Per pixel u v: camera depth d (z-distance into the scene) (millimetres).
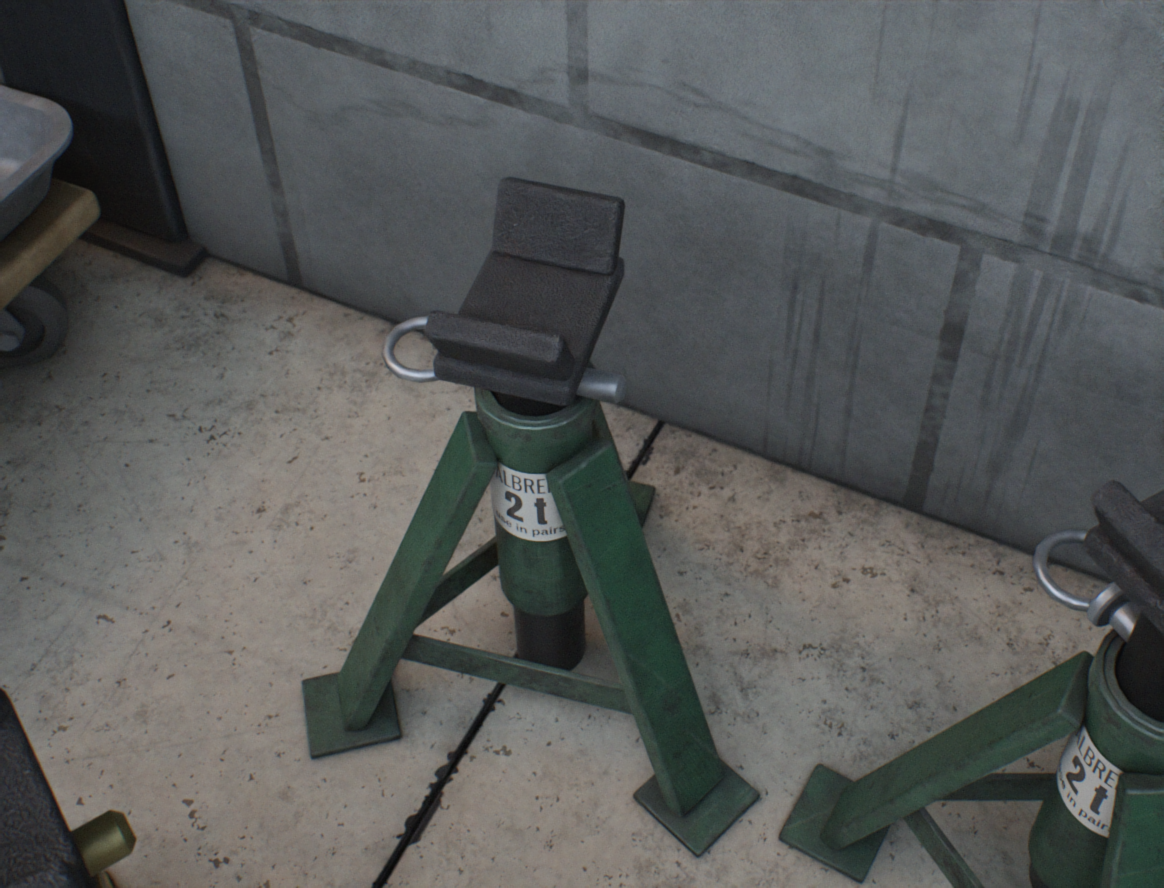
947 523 909
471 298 634
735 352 887
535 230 645
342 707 796
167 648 833
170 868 745
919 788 678
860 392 865
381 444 941
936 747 689
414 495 914
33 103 889
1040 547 599
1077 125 686
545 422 650
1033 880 688
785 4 709
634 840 763
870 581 880
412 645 762
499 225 647
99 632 839
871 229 779
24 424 943
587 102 805
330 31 852
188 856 750
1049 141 698
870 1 689
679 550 891
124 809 766
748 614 861
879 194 762
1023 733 610
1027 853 765
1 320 933
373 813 769
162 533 888
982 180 729
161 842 754
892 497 914
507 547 725
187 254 1040
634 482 920
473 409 964
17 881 371
